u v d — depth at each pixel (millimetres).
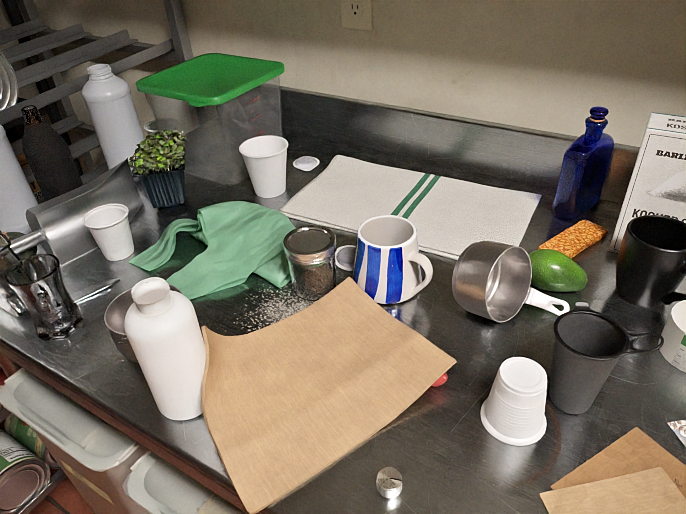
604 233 834
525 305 729
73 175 916
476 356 660
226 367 631
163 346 532
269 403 614
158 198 959
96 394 645
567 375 549
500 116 990
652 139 697
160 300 526
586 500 506
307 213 934
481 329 697
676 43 786
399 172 1042
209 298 777
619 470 530
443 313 725
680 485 513
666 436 558
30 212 815
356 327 704
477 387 622
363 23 1031
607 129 902
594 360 515
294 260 715
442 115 1016
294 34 1135
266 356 672
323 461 552
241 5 1168
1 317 769
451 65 988
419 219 904
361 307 727
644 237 721
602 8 812
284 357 670
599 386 551
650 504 499
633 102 859
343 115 1130
